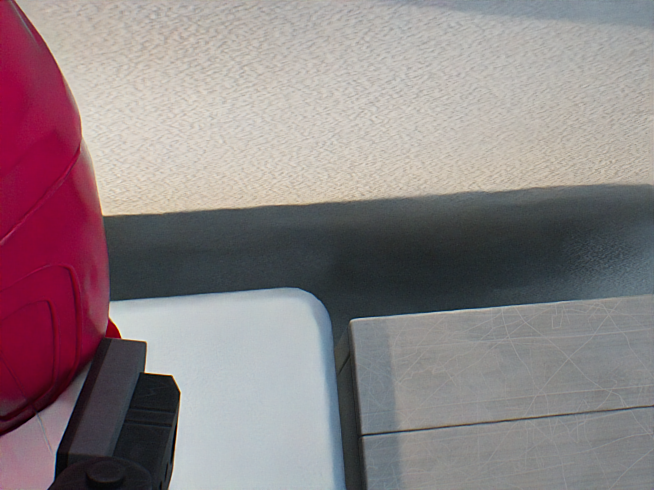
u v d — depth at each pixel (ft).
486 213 2.954
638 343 2.433
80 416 0.704
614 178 2.812
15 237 0.657
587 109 2.373
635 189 2.914
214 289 3.326
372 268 3.315
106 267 0.743
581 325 2.425
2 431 0.737
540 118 2.389
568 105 2.341
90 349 0.758
